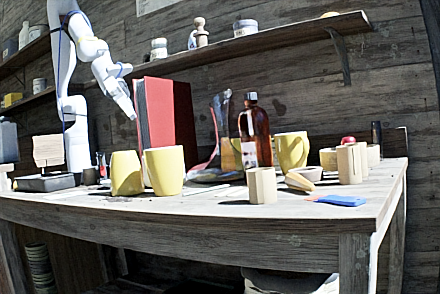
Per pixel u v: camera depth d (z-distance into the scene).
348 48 1.072
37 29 1.892
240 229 0.544
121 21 1.662
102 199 0.853
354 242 0.450
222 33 1.344
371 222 0.426
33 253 1.176
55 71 1.269
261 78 1.267
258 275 0.774
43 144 1.546
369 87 1.047
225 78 1.353
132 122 1.662
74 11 1.184
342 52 1.081
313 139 1.142
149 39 1.567
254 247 0.555
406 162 0.907
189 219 0.600
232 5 1.306
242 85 1.314
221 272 1.439
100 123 1.803
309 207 0.535
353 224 0.440
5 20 2.514
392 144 0.989
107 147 1.784
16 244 1.375
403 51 0.965
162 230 0.667
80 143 1.305
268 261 0.542
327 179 0.785
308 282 0.700
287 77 1.209
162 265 1.633
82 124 1.313
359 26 0.952
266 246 0.542
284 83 1.219
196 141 1.358
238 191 0.775
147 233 0.691
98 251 1.790
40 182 1.074
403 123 0.992
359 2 1.029
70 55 1.266
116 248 1.822
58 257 1.588
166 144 1.178
